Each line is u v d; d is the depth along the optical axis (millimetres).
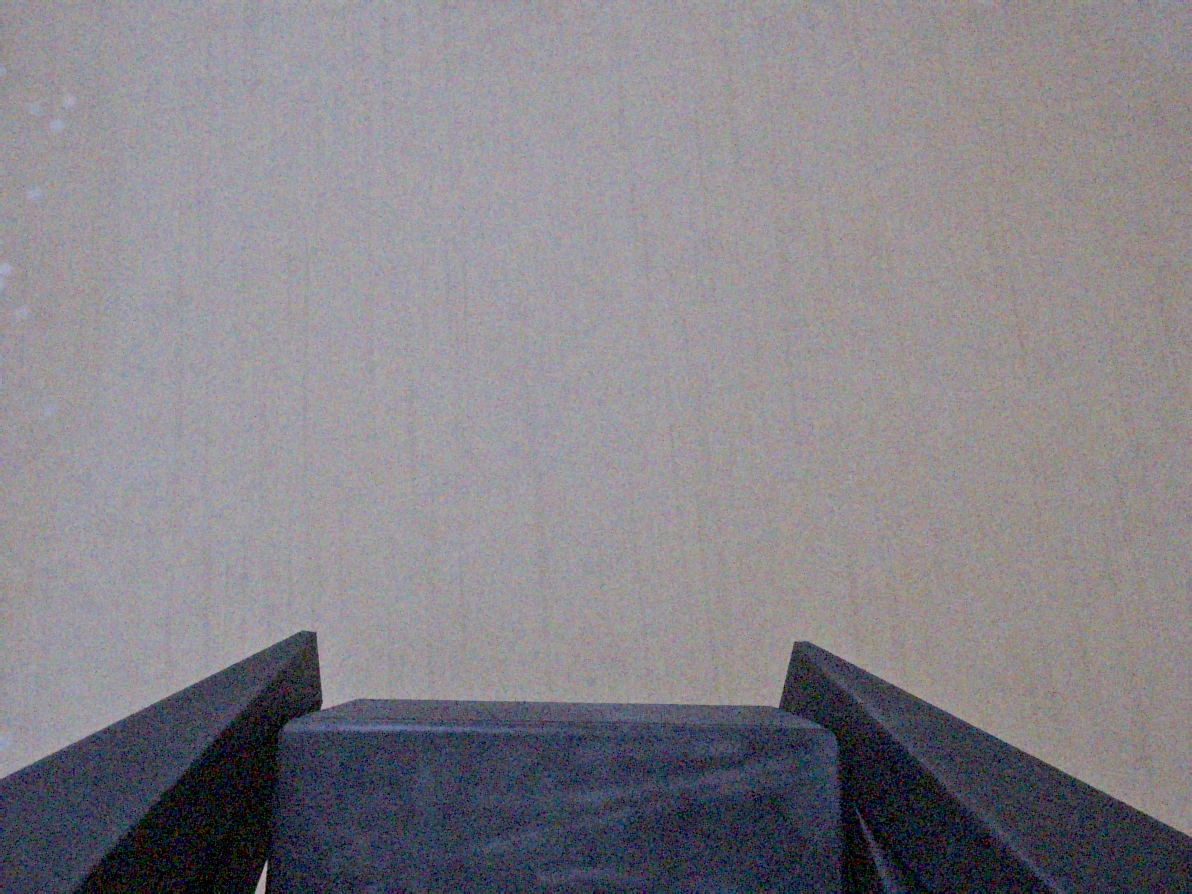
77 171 118
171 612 107
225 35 123
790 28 124
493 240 117
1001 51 124
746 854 76
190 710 73
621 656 107
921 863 71
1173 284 118
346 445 111
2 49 121
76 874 52
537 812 76
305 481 110
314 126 120
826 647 108
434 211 118
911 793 72
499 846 76
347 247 117
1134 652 108
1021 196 120
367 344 114
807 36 124
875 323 116
